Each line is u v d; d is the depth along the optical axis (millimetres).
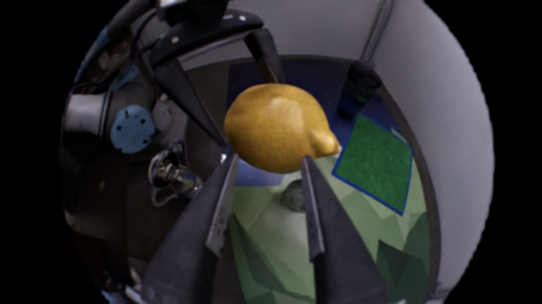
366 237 283
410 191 325
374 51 473
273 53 133
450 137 243
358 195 321
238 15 102
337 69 512
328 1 308
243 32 120
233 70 483
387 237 279
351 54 540
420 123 366
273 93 96
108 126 132
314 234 58
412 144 390
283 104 92
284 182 330
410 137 401
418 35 212
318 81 469
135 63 544
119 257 737
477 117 101
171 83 94
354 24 391
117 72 511
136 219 273
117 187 1030
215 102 418
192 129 379
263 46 126
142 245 248
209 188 67
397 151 371
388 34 350
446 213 256
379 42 422
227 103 415
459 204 201
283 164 103
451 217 229
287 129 91
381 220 297
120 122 144
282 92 96
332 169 345
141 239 254
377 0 243
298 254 271
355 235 51
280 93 95
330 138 95
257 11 345
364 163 351
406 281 220
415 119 386
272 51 132
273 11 352
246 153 108
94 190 962
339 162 350
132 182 310
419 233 275
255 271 255
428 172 351
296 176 336
